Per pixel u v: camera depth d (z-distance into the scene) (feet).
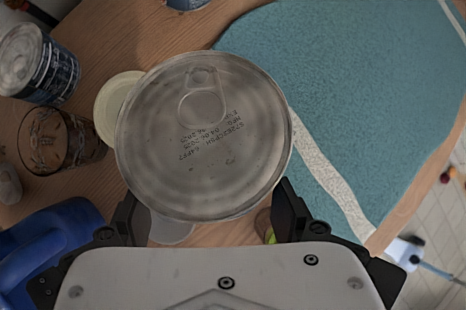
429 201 4.584
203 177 0.415
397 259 4.218
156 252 0.263
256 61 1.156
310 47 1.184
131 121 0.440
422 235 4.574
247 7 1.167
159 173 0.418
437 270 3.266
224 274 0.240
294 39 1.176
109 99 0.757
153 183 0.414
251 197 0.403
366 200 1.215
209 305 0.206
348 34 1.208
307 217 0.428
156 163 0.422
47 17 1.020
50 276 0.277
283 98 0.433
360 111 1.211
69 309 0.180
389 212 1.224
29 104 1.049
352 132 1.205
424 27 1.278
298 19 1.178
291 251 0.271
